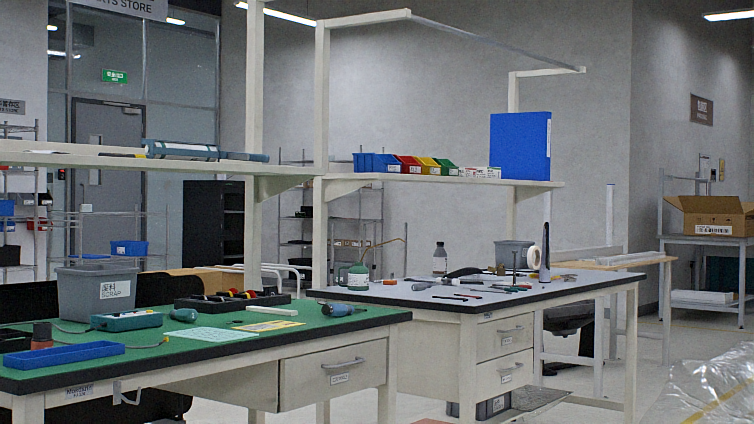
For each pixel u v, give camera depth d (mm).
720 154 10567
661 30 8690
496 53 8839
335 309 2242
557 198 8454
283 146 10557
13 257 6433
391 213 9617
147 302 2561
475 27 8981
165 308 2400
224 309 2327
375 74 9737
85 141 9572
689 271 9635
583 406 4684
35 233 6492
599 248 5723
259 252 2723
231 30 11071
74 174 9457
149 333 1970
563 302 3330
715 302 7798
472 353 2768
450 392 2851
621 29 8070
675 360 6070
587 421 4369
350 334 2249
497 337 2913
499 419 3632
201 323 2133
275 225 10640
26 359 1544
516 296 2995
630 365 3984
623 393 5012
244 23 10935
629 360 3987
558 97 8443
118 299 2142
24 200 8125
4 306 2191
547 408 4628
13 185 8297
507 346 2973
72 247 9457
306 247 9704
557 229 8455
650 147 8499
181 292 2663
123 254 7347
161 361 1708
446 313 2811
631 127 8060
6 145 2027
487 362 2860
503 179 3699
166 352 1738
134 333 1967
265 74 10727
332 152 10107
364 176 3004
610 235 5950
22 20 8336
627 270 8055
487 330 2855
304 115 10357
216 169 2222
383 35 9670
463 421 2776
